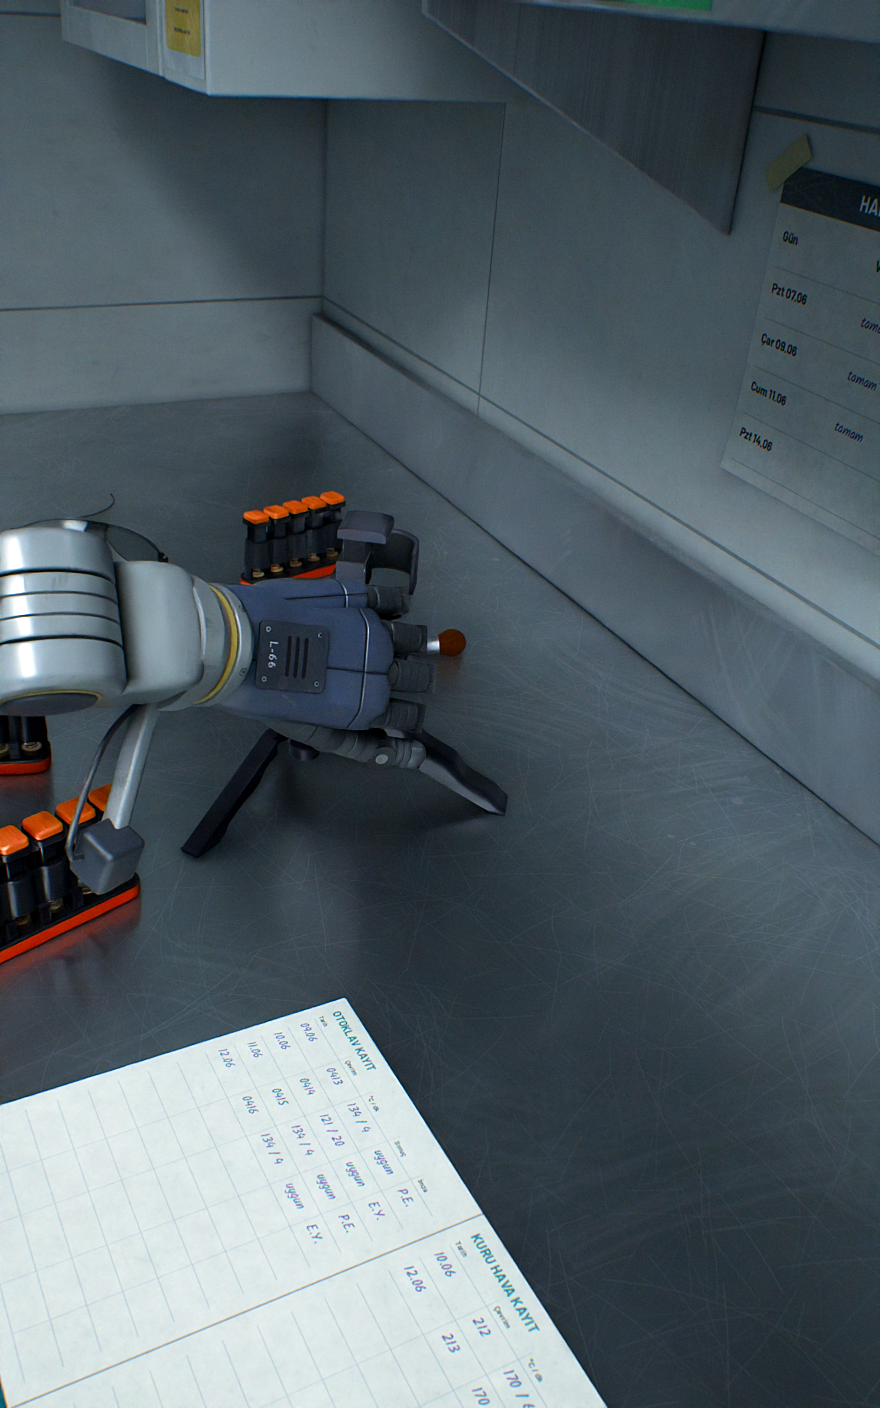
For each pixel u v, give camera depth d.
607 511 1.070
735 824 0.856
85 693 0.512
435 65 0.948
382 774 0.882
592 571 1.106
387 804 0.851
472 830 0.832
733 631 0.943
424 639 0.696
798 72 0.809
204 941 0.723
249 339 1.581
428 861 0.800
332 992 0.694
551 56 0.773
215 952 0.716
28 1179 0.564
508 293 1.182
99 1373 0.490
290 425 1.523
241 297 1.551
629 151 0.827
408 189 1.329
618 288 1.024
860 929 0.768
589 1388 0.497
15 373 1.480
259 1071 0.627
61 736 0.899
